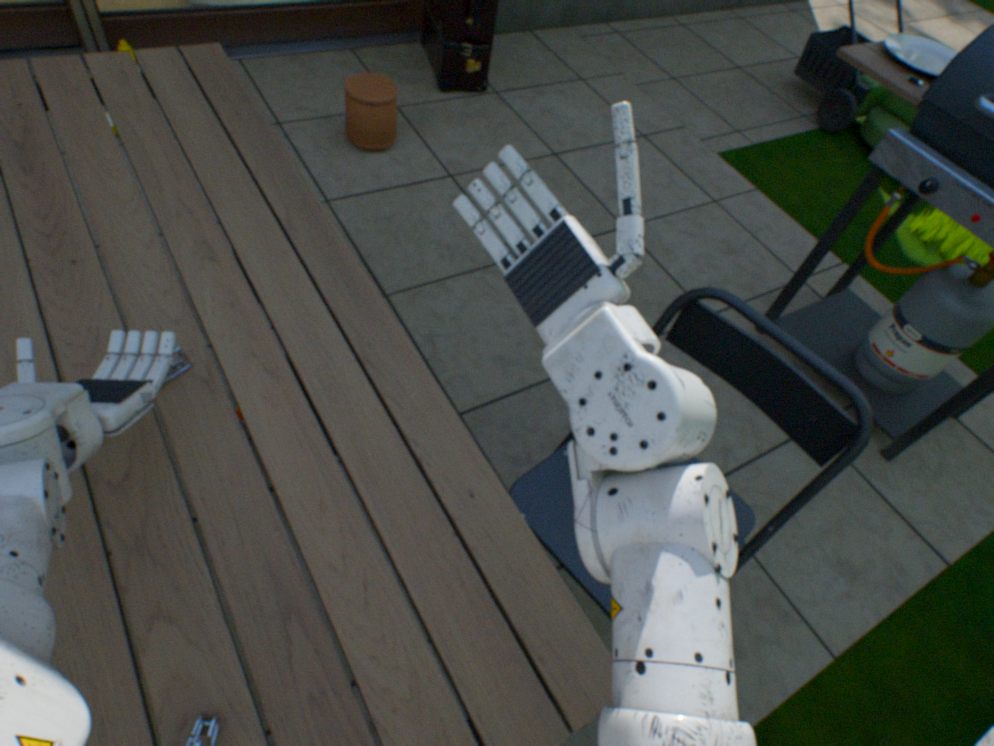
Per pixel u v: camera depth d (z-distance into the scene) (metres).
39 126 1.114
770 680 1.468
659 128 2.960
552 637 0.723
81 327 0.874
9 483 0.483
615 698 0.390
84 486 0.740
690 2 3.811
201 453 0.789
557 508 1.141
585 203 2.500
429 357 1.886
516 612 0.733
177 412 0.818
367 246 2.136
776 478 1.827
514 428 1.779
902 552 1.746
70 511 0.720
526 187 0.532
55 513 0.517
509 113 2.818
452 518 0.794
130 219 1.015
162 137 1.154
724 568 0.414
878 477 1.892
